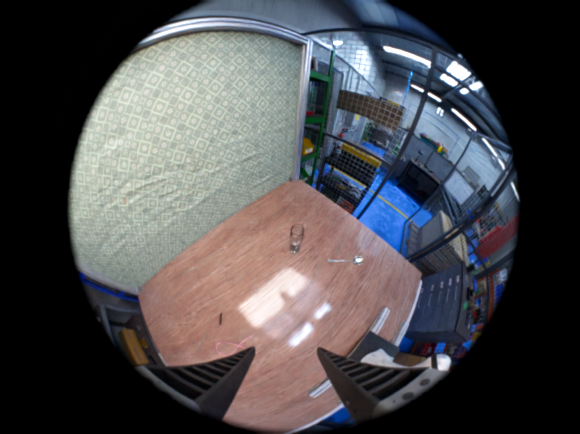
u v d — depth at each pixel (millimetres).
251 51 204
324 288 508
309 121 870
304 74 393
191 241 569
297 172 950
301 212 789
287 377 203
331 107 914
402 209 2065
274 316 414
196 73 160
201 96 238
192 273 476
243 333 341
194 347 217
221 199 605
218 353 239
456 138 1483
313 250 633
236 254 587
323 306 451
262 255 599
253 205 802
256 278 521
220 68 201
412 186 2249
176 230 455
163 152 254
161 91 117
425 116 2179
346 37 562
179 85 151
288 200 847
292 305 453
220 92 275
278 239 663
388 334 304
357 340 321
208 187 503
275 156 718
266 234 677
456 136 1442
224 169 518
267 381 176
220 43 114
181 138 284
